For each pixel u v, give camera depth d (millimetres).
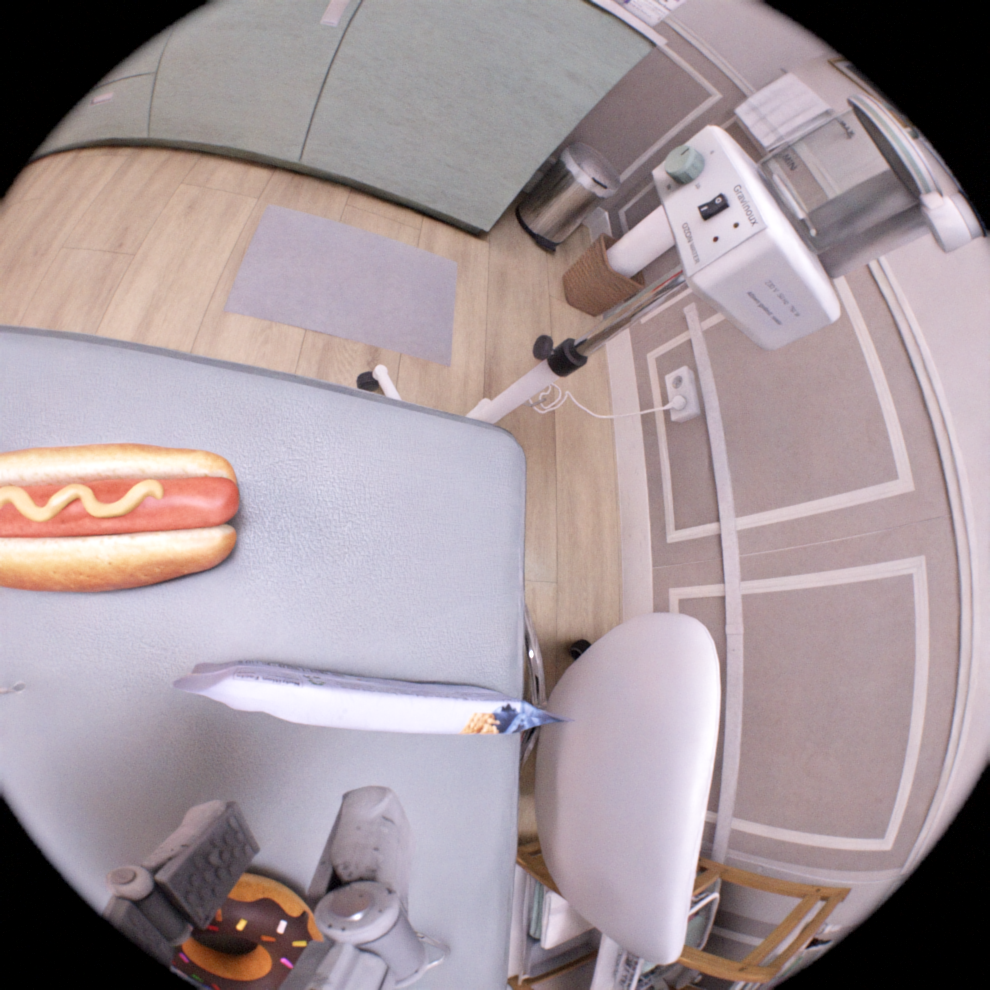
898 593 584
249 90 655
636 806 311
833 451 755
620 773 344
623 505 1316
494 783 210
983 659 373
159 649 147
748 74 809
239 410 188
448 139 885
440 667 211
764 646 831
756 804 725
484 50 633
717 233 257
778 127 752
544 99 760
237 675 122
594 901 324
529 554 1112
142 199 745
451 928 171
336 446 210
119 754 124
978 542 440
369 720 138
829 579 724
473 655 222
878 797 481
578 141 1257
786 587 812
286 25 491
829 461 762
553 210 1311
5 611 108
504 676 230
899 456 614
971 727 342
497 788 211
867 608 639
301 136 833
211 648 159
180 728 143
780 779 698
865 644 625
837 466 744
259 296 880
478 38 601
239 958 101
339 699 135
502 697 173
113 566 117
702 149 266
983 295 382
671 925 242
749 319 304
